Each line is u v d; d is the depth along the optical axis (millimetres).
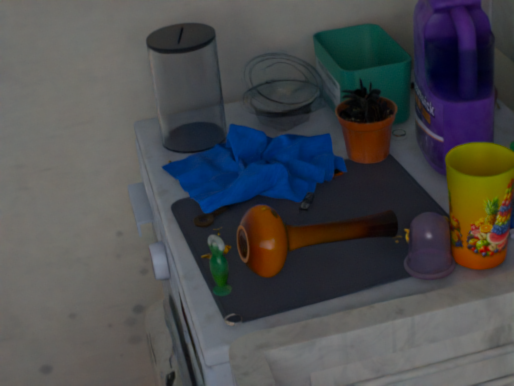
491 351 1046
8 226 1643
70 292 1734
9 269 1683
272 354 1003
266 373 969
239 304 1116
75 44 1523
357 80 1408
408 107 1458
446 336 1050
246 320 1090
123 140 1621
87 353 1805
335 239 1166
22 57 1512
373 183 1320
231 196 1287
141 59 1562
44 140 1587
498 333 1060
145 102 1599
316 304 1108
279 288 1136
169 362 1348
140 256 1734
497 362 1051
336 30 1546
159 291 1779
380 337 1028
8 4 1467
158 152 1458
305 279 1147
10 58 1508
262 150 1392
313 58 1635
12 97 1539
